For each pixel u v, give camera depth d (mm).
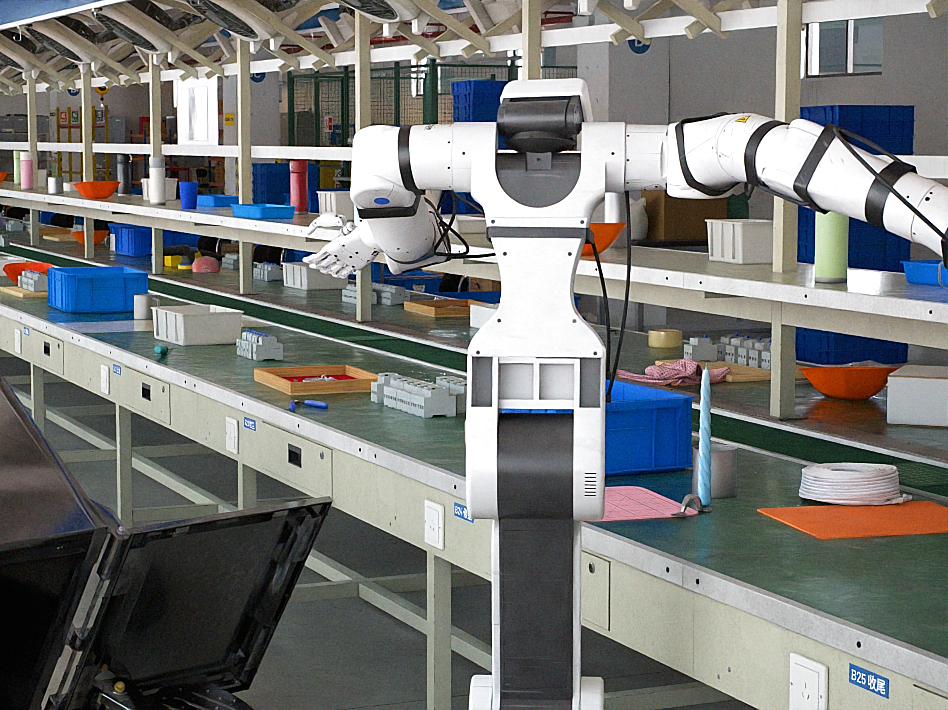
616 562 3343
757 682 2959
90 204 9614
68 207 10953
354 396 5110
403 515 4189
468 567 3896
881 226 2630
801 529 3377
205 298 8194
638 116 14973
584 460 2922
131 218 9766
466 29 6028
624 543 3272
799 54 4554
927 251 19887
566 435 2939
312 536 4617
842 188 2639
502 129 3008
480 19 6397
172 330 6408
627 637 3319
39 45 13461
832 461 4097
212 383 5363
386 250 3175
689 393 5081
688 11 4834
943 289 4090
